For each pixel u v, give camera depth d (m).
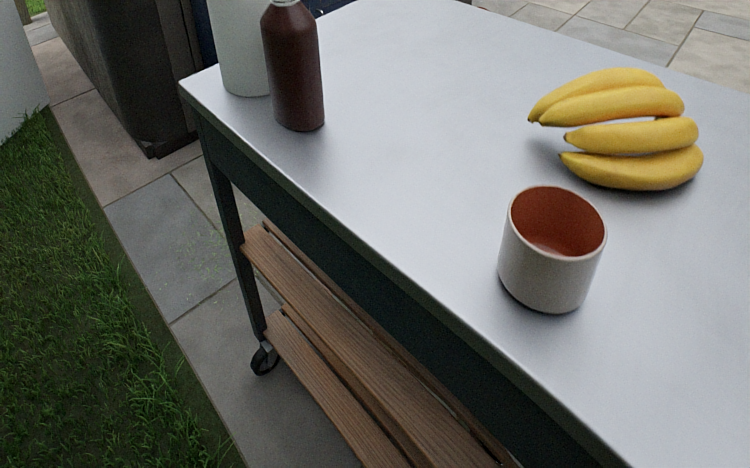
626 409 0.303
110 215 1.630
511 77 0.686
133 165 1.872
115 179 1.801
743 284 0.370
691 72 2.066
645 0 2.788
